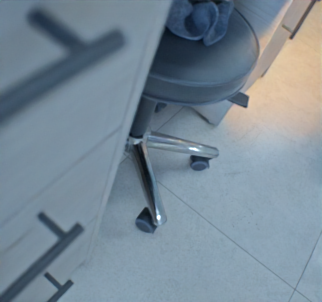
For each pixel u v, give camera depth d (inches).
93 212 20.31
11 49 6.32
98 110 11.67
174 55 21.80
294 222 40.36
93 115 11.60
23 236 13.24
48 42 7.15
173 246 34.79
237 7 34.27
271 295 34.12
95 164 15.05
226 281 33.92
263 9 32.71
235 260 35.56
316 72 61.38
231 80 22.66
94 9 7.71
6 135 8.05
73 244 21.44
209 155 38.63
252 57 24.74
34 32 6.56
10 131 8.09
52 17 6.05
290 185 43.59
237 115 48.45
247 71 23.75
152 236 34.85
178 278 32.92
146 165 34.42
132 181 37.98
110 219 34.74
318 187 44.72
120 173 38.17
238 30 25.65
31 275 11.56
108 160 16.20
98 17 8.06
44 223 12.95
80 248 24.07
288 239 38.73
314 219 41.40
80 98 10.06
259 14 33.29
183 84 21.50
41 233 14.88
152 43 11.65
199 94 22.48
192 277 33.33
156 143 36.54
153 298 31.14
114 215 35.11
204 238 36.20
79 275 30.62
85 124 11.53
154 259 33.46
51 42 7.23
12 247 12.96
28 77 5.02
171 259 33.91
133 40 10.37
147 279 32.09
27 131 8.76
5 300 10.78
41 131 9.38
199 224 37.03
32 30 6.47
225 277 34.16
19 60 6.74
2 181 9.23
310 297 34.96
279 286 34.94
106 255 32.44
